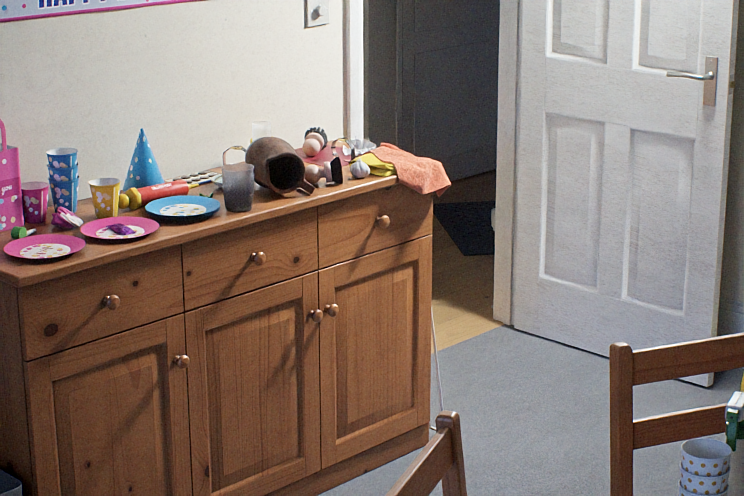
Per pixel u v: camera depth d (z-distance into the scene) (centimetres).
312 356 385.7
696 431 283.5
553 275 504.3
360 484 406.1
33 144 359.9
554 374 481.9
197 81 393.7
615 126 471.8
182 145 394.5
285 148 371.1
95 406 336.3
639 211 472.9
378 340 403.8
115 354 337.4
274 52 411.8
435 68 685.0
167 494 359.0
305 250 375.8
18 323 318.6
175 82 388.4
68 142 367.4
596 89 473.8
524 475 411.2
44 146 362.4
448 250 610.0
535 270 507.8
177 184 369.0
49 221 352.0
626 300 483.7
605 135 475.2
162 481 356.5
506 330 520.8
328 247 381.7
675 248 466.3
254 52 406.4
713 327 463.4
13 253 325.2
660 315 475.3
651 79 458.4
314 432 392.2
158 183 372.0
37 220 350.3
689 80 448.9
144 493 352.6
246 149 411.6
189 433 359.7
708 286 460.1
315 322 380.3
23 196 347.9
